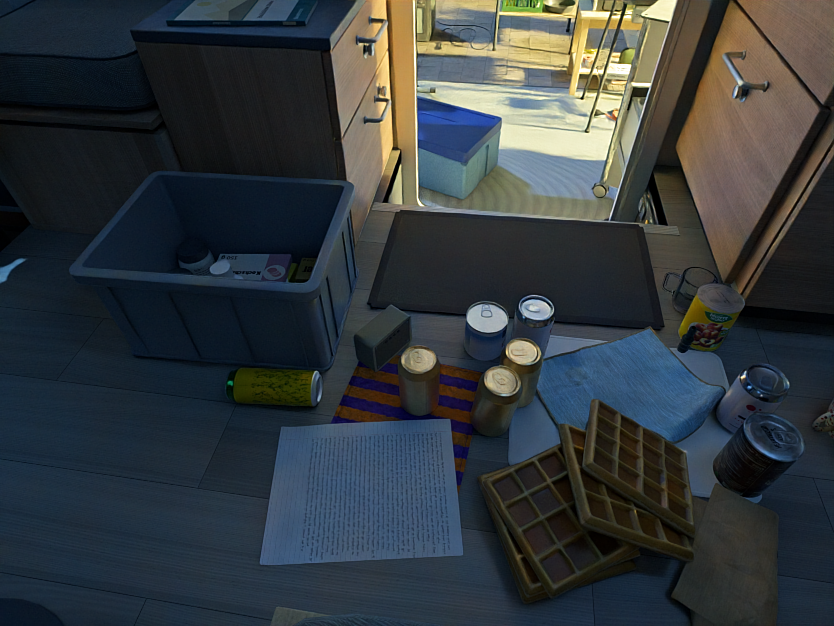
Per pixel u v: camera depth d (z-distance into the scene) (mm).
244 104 956
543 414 878
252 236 1086
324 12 937
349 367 953
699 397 872
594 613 675
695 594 670
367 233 1222
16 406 905
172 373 949
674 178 1364
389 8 1234
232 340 905
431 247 1175
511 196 2786
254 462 827
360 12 1016
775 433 722
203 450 842
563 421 865
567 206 2718
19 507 781
